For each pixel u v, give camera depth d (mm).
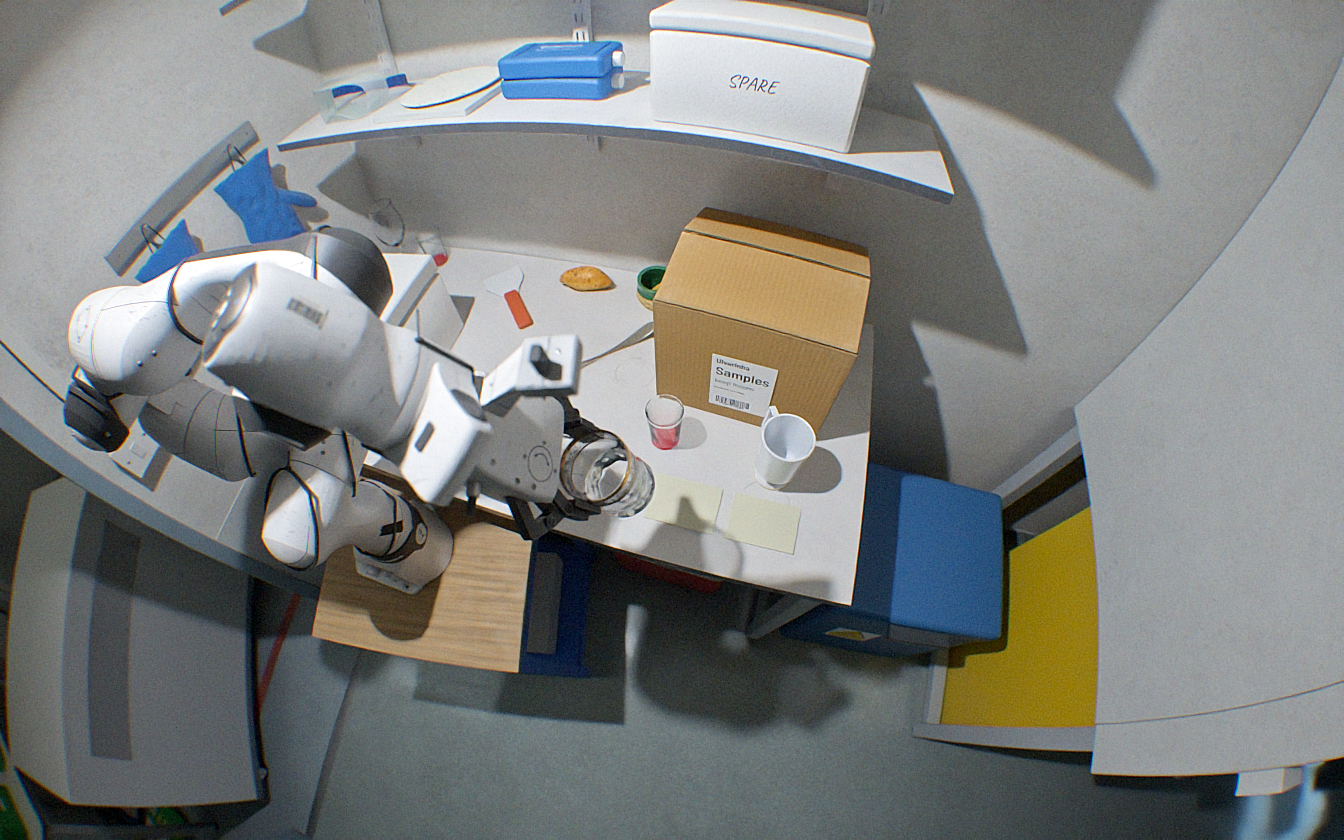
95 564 614
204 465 416
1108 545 728
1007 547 1627
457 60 627
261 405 234
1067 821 1049
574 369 270
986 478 1326
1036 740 732
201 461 411
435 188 906
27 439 248
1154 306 640
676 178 785
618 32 562
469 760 1217
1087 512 898
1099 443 827
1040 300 755
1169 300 612
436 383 280
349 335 234
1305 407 298
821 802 1191
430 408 277
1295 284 306
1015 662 1001
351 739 1194
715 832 1146
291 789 1048
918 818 1140
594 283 950
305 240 280
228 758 875
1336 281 219
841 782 1223
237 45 417
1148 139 416
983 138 552
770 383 707
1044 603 968
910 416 1186
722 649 1449
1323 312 254
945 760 1238
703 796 1207
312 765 1115
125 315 223
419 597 779
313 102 657
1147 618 562
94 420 257
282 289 199
